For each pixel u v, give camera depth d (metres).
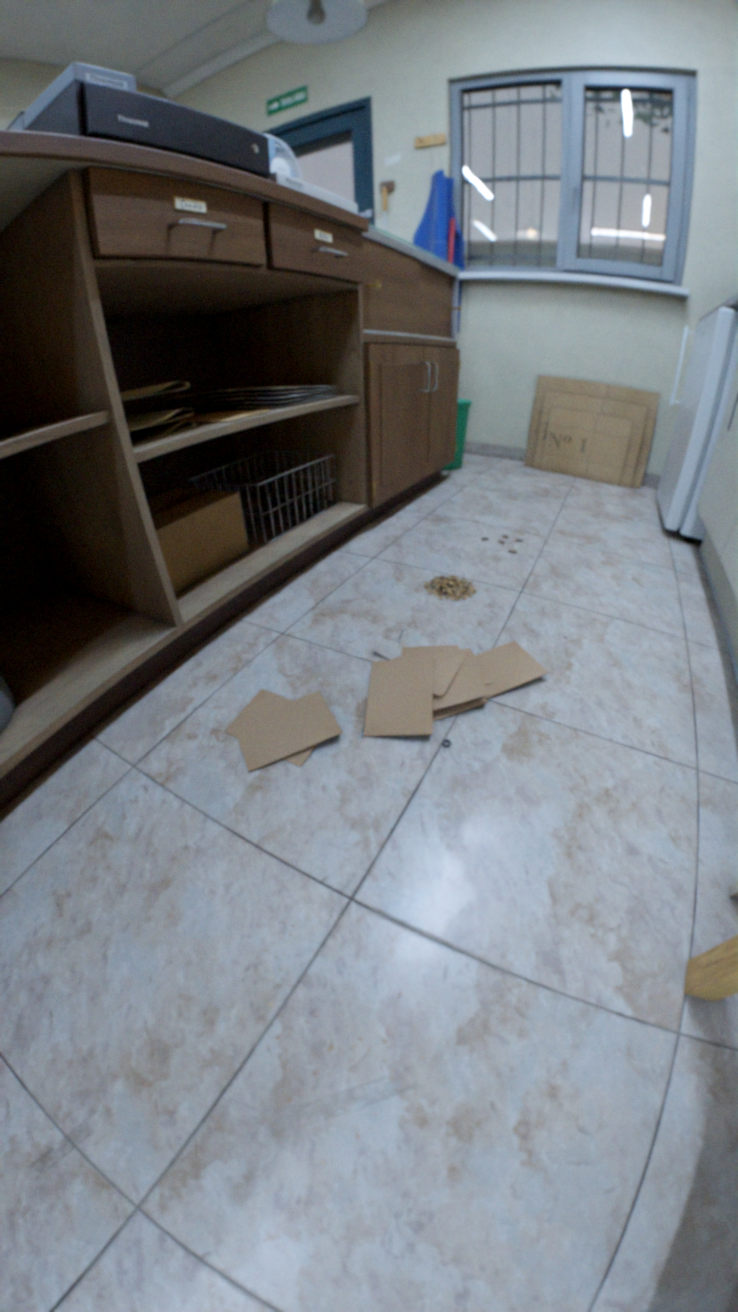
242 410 0.904
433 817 0.595
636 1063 0.328
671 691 0.769
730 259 1.097
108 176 0.331
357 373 1.049
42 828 0.573
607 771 0.636
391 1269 0.199
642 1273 0.158
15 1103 0.283
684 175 0.958
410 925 0.478
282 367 1.130
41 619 0.873
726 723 0.694
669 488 1.393
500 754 0.676
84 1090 0.313
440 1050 0.367
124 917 0.478
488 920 0.477
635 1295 0.141
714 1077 0.295
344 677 0.832
